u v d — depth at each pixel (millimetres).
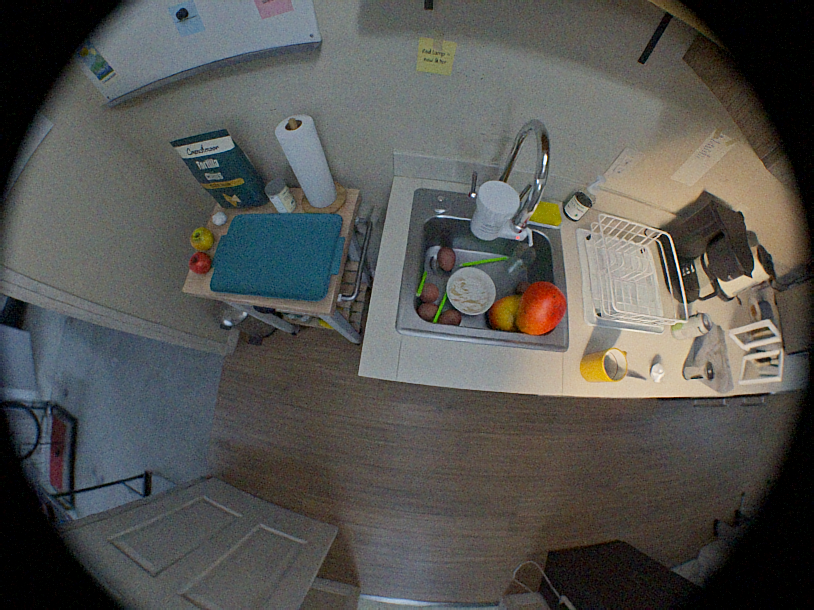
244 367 1494
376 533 1210
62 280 487
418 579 1115
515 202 419
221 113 568
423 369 610
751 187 411
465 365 610
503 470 1304
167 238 928
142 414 1385
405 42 398
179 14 270
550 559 1080
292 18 339
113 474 1229
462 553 1161
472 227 503
